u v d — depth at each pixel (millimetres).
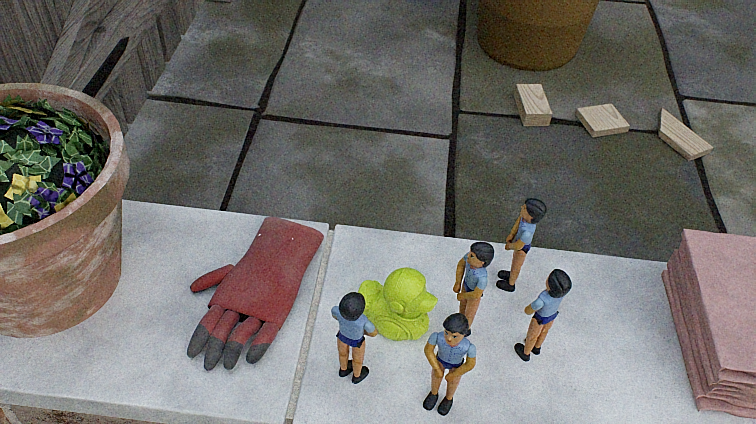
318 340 808
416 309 777
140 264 874
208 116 1623
